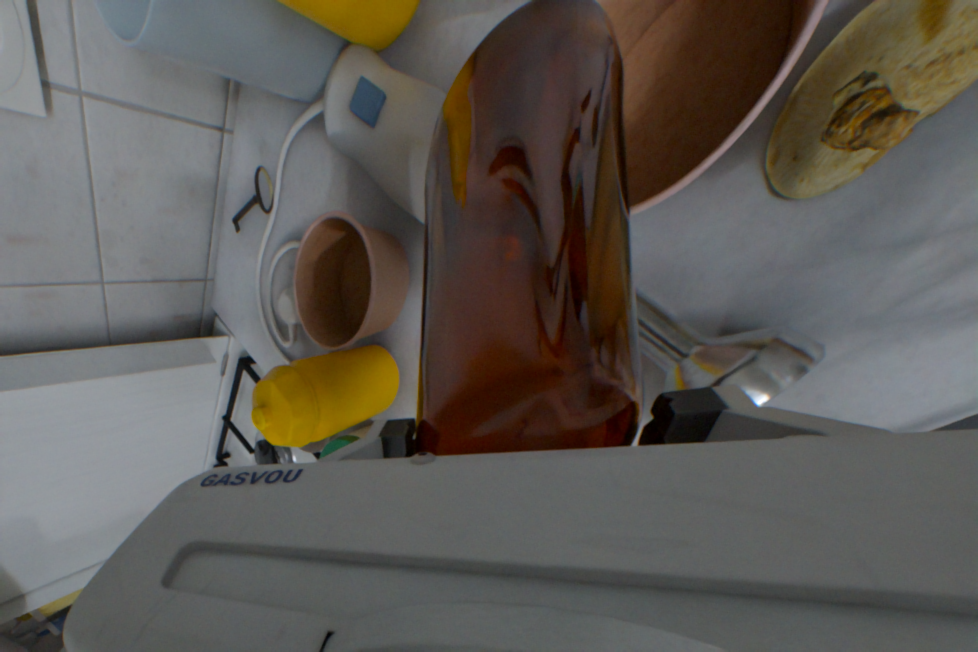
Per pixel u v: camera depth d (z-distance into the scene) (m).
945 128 0.156
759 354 0.187
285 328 0.449
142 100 0.314
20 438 0.453
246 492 0.093
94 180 0.337
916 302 0.179
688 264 0.220
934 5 0.136
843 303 0.193
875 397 0.201
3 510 0.539
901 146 0.163
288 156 0.341
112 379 0.461
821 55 0.158
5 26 0.232
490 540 0.058
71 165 0.318
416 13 0.240
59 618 1.037
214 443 0.732
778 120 0.175
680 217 0.213
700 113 0.188
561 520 0.057
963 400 0.184
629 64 0.194
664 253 0.224
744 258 0.206
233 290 0.473
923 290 0.177
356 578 0.063
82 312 0.426
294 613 0.058
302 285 0.337
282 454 0.648
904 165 0.165
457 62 0.240
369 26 0.229
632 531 0.052
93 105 0.298
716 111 0.184
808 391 0.215
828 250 0.188
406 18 0.234
